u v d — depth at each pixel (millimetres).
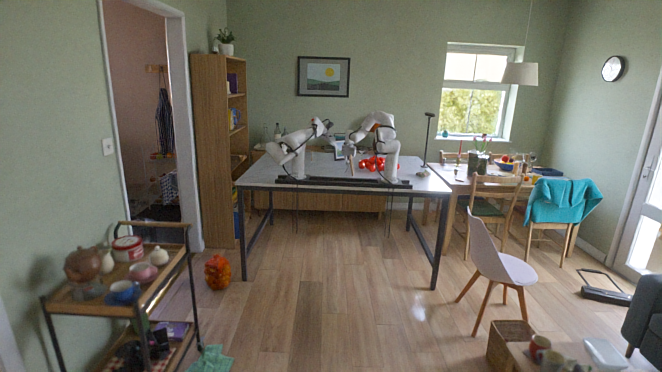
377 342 2224
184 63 2774
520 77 3117
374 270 3086
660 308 1889
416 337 2277
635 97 2980
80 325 1629
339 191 2583
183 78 2805
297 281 2879
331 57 3999
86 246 1670
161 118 4149
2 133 1188
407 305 2609
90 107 1668
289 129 4276
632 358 2097
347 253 3376
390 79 4097
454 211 3244
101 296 1440
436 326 2386
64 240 1518
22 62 1258
